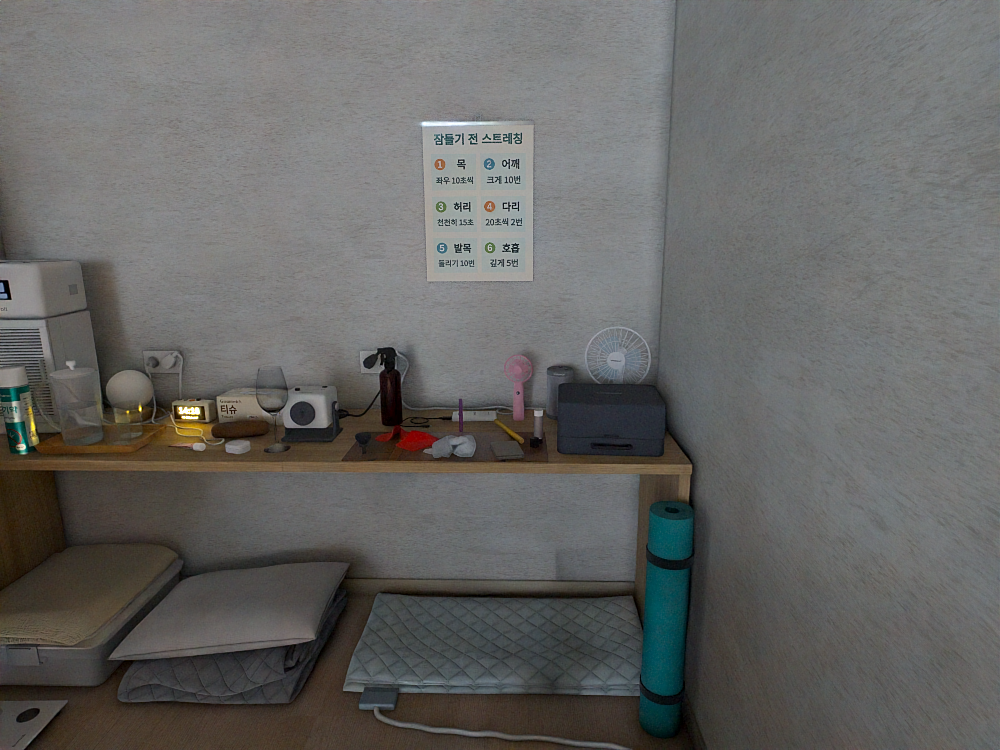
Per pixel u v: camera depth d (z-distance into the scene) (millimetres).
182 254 1993
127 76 1878
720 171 1385
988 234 590
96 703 1719
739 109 1265
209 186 1943
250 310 2026
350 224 1955
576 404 1597
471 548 2191
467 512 2160
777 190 1077
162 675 1716
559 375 1894
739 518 1262
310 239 1969
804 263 974
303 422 1700
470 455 1619
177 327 2047
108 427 1828
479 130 1875
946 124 649
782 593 1054
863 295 806
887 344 753
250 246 1980
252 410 1893
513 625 1993
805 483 969
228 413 1904
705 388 1496
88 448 1653
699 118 1549
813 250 944
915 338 699
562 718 1656
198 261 1996
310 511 2179
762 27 1144
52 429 1819
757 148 1168
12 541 1986
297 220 1957
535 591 2210
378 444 1712
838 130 870
